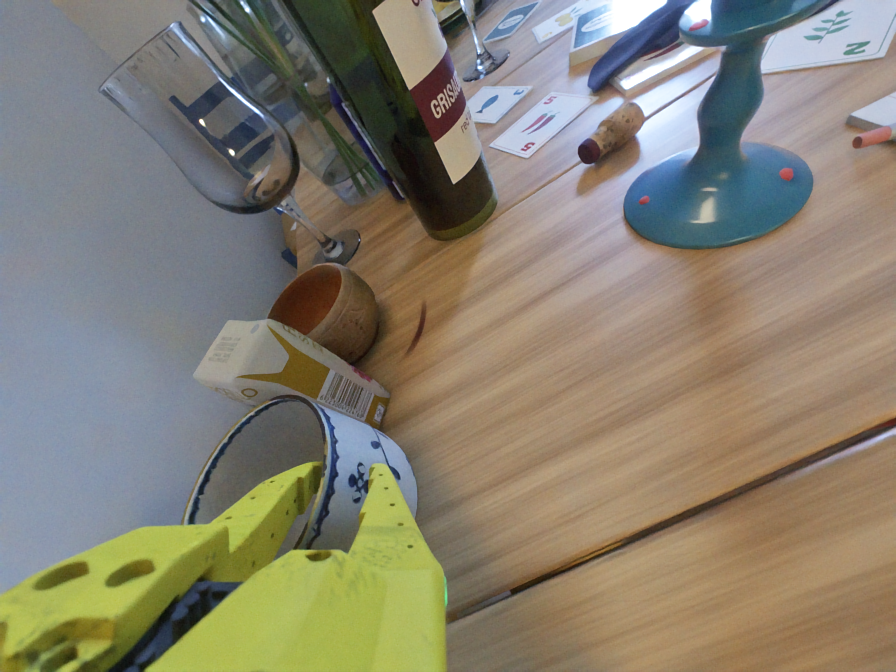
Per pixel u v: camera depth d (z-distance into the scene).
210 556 0.061
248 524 0.081
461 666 0.133
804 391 0.129
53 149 0.682
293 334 0.155
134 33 1.012
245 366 0.135
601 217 0.220
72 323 0.542
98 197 0.716
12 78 0.685
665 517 0.129
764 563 0.112
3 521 0.374
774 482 0.121
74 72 0.855
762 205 0.164
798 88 0.203
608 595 0.125
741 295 0.157
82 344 0.538
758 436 0.129
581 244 0.216
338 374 0.175
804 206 0.165
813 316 0.140
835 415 0.122
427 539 0.164
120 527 0.460
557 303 0.201
